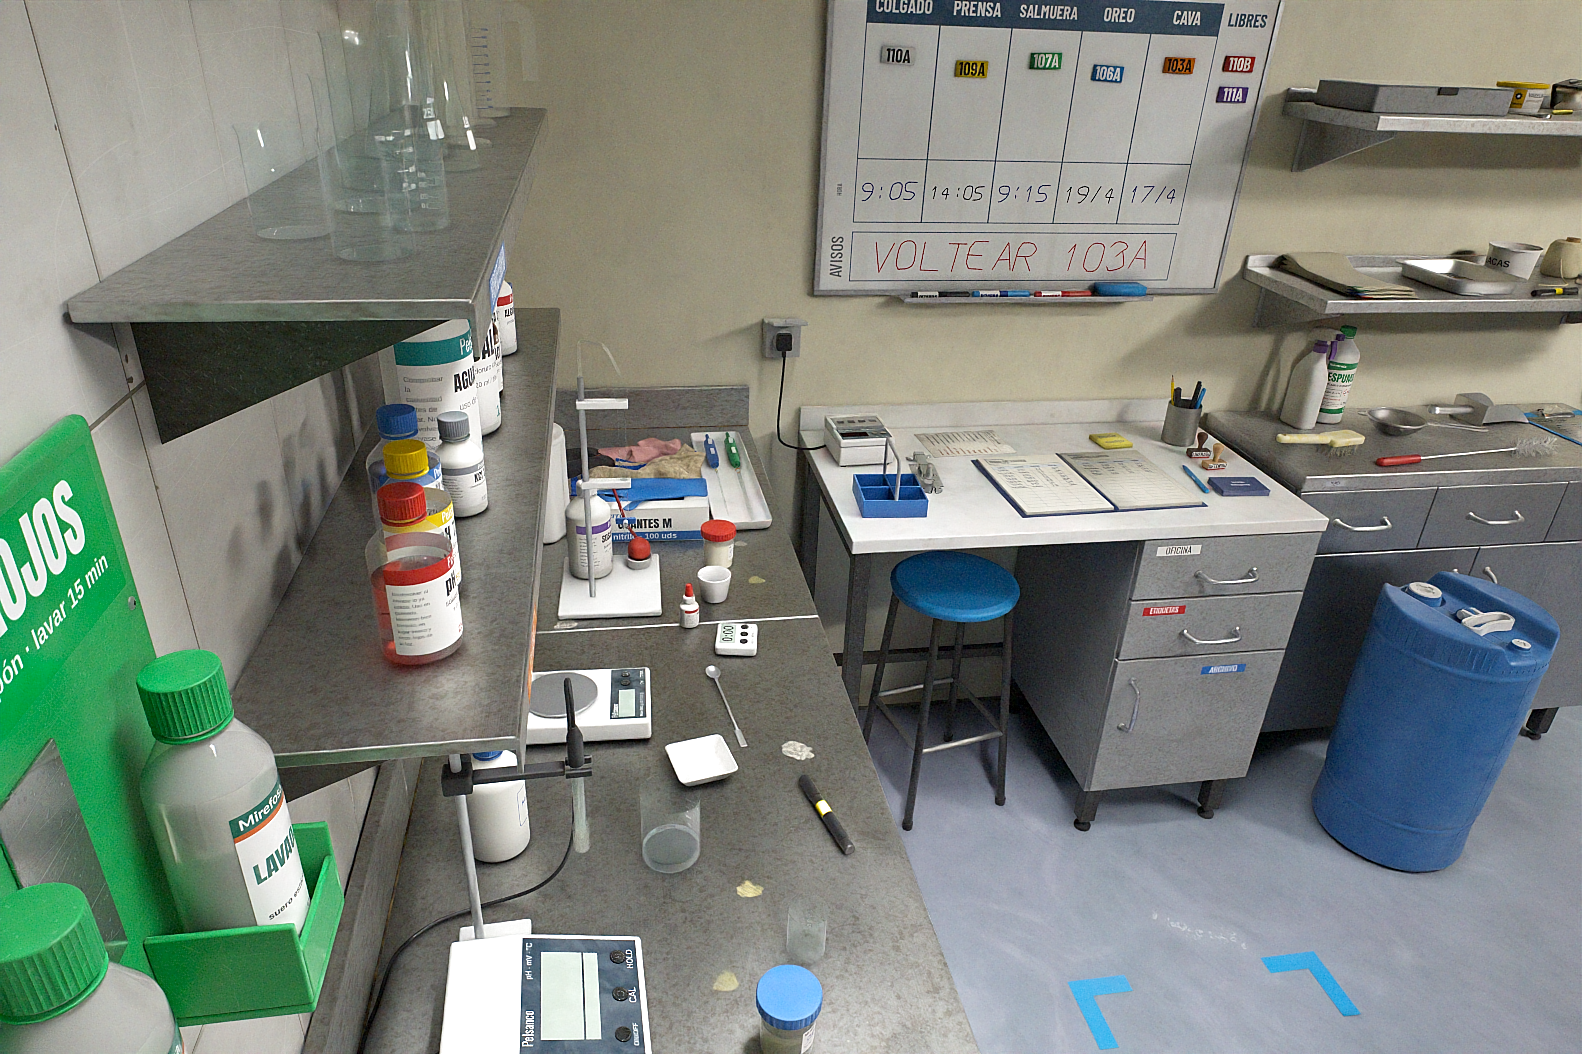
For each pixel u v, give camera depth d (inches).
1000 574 96.61
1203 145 93.18
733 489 84.84
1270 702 104.60
